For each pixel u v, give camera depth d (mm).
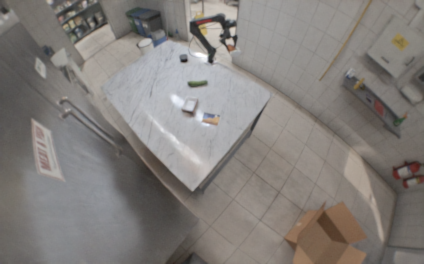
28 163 146
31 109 228
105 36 3437
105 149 673
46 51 1661
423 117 700
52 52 1960
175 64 1294
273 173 1676
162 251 342
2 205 62
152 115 1029
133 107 1063
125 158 931
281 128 1962
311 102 1959
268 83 2343
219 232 1370
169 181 1620
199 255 1244
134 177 773
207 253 1257
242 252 1261
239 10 1673
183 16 2407
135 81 1199
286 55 1743
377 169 1569
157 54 1385
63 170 243
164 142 935
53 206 150
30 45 355
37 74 341
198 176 841
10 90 161
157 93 1126
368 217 1291
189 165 870
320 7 1002
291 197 1533
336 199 1476
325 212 1161
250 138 1887
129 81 1202
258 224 1405
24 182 117
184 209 1183
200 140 946
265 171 1689
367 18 733
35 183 140
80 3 2895
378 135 1325
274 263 1179
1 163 87
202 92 1130
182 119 1016
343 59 1203
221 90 1142
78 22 3111
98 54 2930
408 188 1143
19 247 54
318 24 1152
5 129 118
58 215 147
